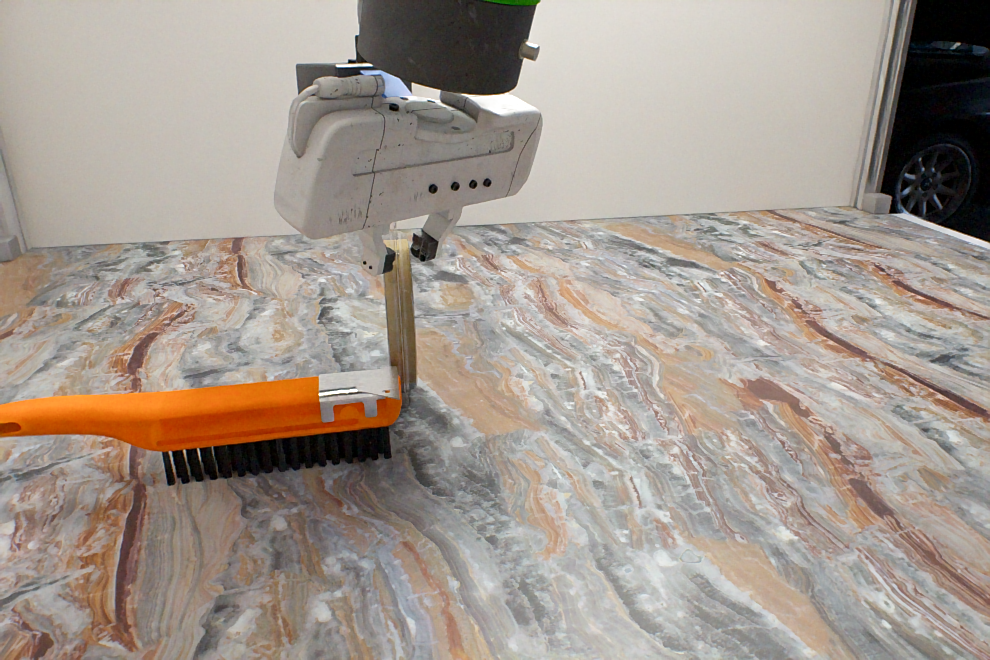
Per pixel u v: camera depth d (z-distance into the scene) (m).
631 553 0.416
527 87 1.030
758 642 0.356
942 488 0.472
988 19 3.989
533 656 0.349
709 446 0.520
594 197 1.107
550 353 0.668
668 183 1.119
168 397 0.474
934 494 0.466
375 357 0.663
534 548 0.421
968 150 4.082
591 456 0.509
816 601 0.381
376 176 0.444
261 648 0.355
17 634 0.364
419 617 0.373
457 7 0.393
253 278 0.871
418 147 0.461
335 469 0.497
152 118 0.961
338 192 0.428
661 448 0.518
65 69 0.924
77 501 0.466
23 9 0.892
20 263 0.932
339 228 0.444
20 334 0.718
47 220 0.986
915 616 0.371
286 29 0.950
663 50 1.043
